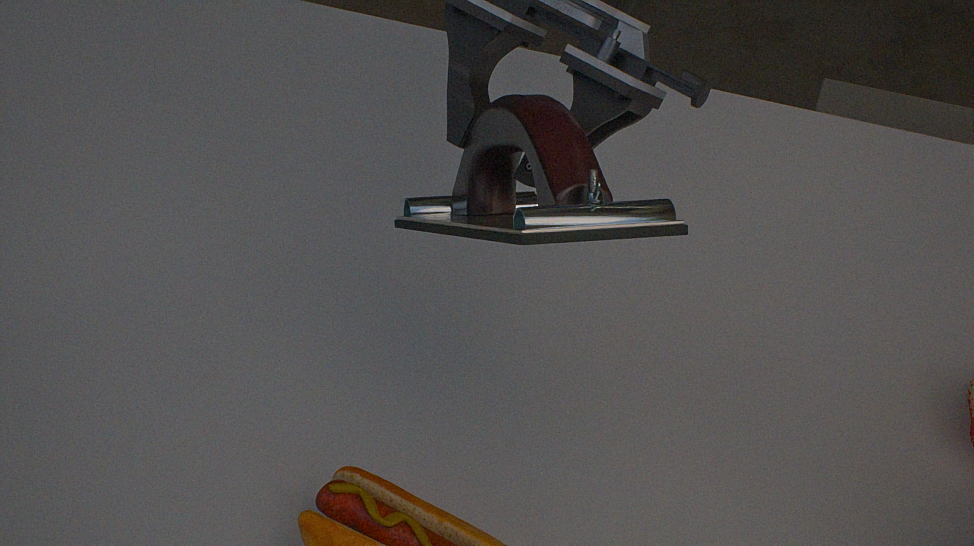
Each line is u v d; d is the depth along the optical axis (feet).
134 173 4.441
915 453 3.973
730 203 4.381
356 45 4.688
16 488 3.928
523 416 4.031
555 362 4.114
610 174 4.435
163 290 4.235
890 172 4.436
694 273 4.259
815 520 3.877
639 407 4.044
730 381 4.083
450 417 4.030
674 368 4.104
